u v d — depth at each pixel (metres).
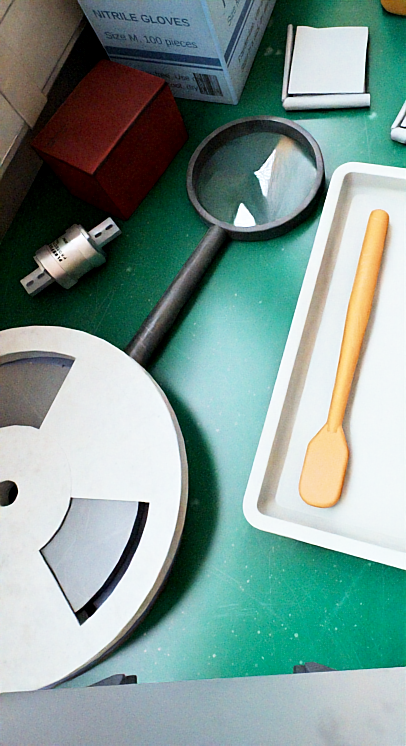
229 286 0.348
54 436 0.290
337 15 0.412
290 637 0.277
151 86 0.345
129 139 0.342
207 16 0.328
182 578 0.293
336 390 0.302
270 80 0.400
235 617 0.283
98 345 0.304
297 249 0.350
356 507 0.291
